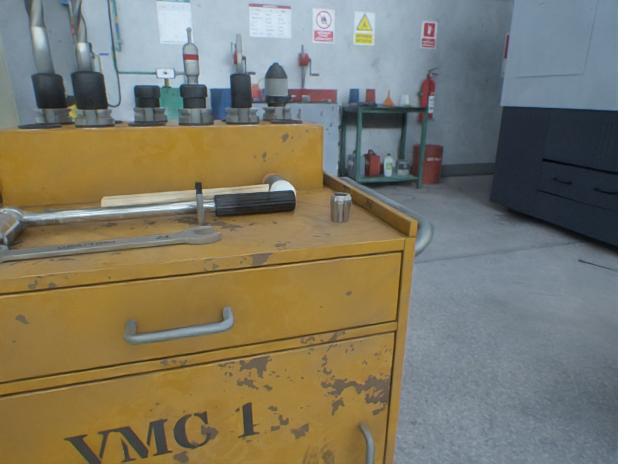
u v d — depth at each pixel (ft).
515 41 10.308
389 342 1.936
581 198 9.035
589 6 8.305
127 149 2.275
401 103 14.743
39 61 2.392
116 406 1.623
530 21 9.779
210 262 1.546
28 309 1.404
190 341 1.627
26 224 1.747
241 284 1.613
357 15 13.701
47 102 2.436
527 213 10.610
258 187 2.339
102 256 1.539
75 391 1.552
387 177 14.412
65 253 1.534
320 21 13.418
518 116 10.590
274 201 2.087
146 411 1.671
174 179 2.402
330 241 1.719
